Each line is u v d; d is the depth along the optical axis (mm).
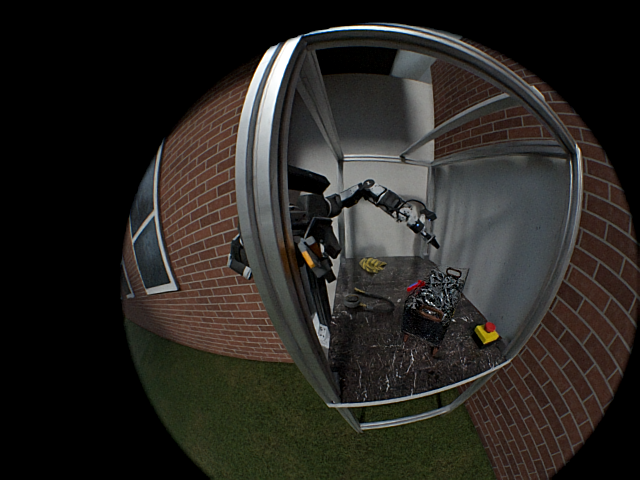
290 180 175
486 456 443
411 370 414
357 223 1263
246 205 95
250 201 97
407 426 774
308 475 385
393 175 1102
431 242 593
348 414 414
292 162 888
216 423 414
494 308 539
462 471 399
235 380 846
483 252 589
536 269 338
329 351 463
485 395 682
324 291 786
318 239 256
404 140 946
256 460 338
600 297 146
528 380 419
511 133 330
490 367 390
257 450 415
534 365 410
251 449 399
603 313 126
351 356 453
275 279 135
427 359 445
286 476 324
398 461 547
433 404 907
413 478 424
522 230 372
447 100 578
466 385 887
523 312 397
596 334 143
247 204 95
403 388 365
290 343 182
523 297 396
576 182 107
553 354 325
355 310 643
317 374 229
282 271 133
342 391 351
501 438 425
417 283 797
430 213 568
